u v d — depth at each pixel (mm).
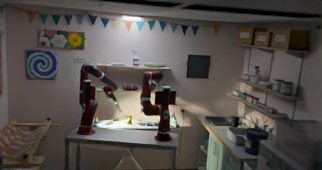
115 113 4548
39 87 4285
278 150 2347
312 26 3219
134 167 4775
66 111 4415
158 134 3589
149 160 4797
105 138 3512
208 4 2096
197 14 3284
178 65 4573
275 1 1686
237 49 4690
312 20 3075
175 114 4722
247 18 3429
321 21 3071
